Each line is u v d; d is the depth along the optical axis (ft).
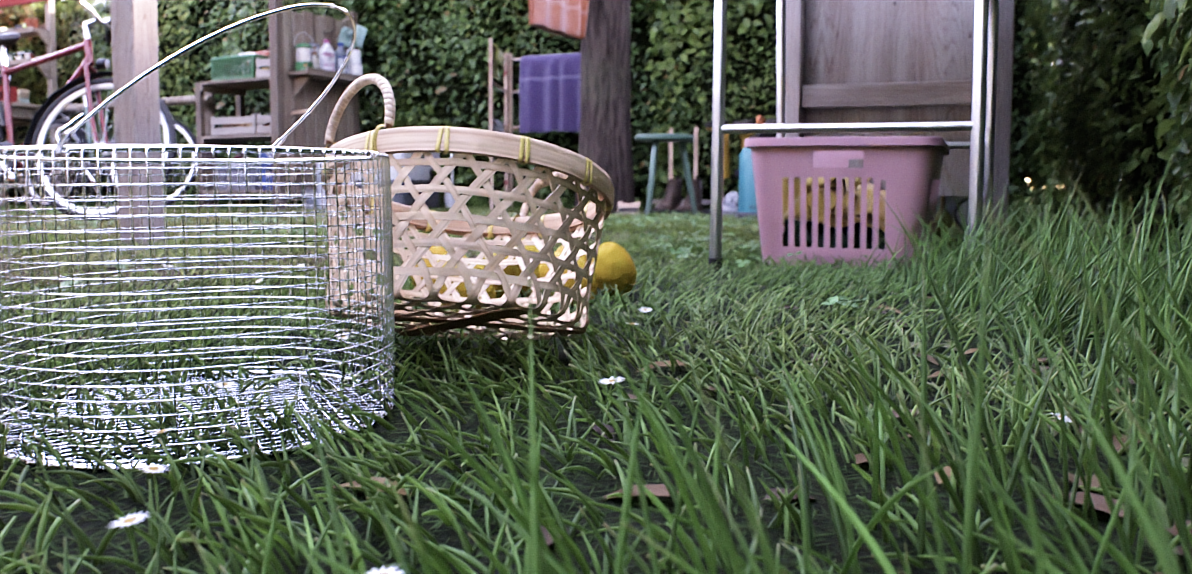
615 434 1.786
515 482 0.851
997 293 2.960
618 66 16.080
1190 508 1.111
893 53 7.560
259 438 1.687
